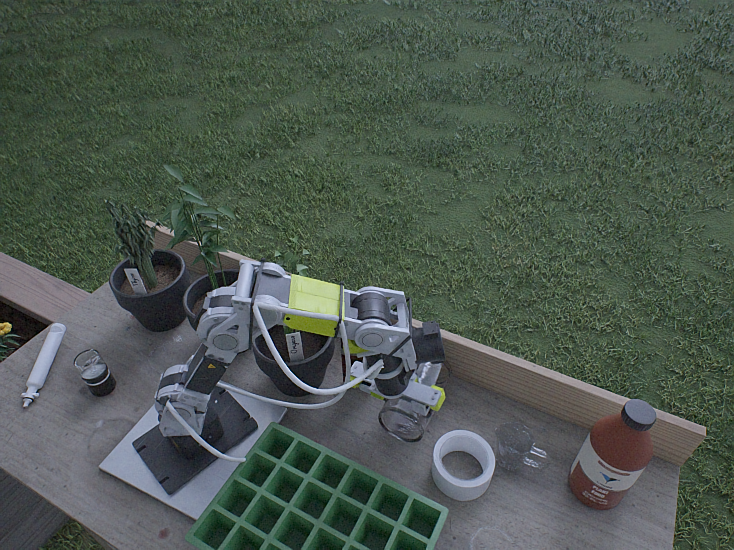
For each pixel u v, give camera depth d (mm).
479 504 831
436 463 831
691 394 1988
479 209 2945
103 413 961
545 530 800
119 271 1076
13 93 4186
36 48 4973
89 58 4768
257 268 694
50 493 850
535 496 840
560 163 3290
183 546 787
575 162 3306
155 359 1055
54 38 5151
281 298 669
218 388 977
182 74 4470
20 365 1046
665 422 829
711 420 1929
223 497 799
